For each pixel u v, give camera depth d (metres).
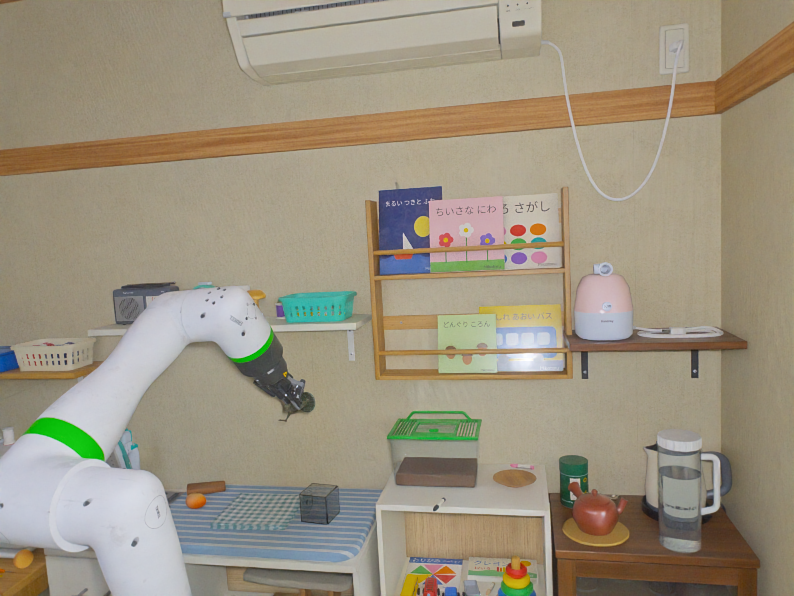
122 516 0.789
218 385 1.909
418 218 1.703
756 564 1.325
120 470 0.842
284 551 1.476
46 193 1.954
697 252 1.593
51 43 1.893
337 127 1.724
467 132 1.655
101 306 1.961
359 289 1.785
